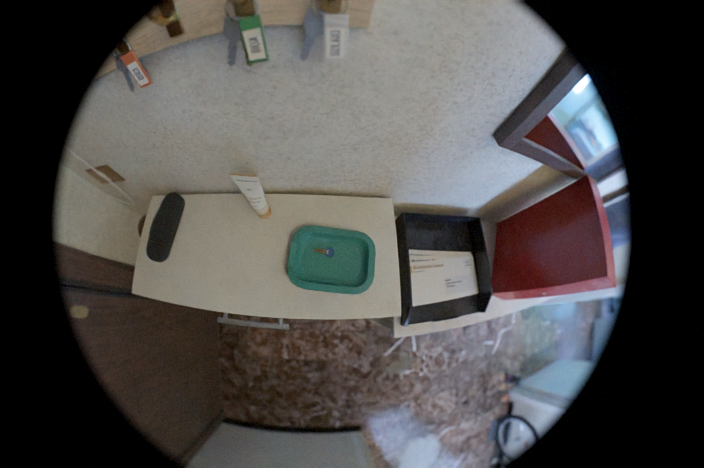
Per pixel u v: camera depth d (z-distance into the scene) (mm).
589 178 235
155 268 322
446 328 443
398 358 1190
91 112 130
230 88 183
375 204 426
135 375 364
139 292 297
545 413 661
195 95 180
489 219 592
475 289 476
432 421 1015
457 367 1183
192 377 702
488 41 117
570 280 236
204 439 584
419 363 1185
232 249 361
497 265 492
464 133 253
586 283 204
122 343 359
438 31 123
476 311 462
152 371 454
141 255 324
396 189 427
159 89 153
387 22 123
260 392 1011
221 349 1077
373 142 290
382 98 212
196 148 272
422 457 881
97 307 295
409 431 981
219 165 325
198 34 102
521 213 457
